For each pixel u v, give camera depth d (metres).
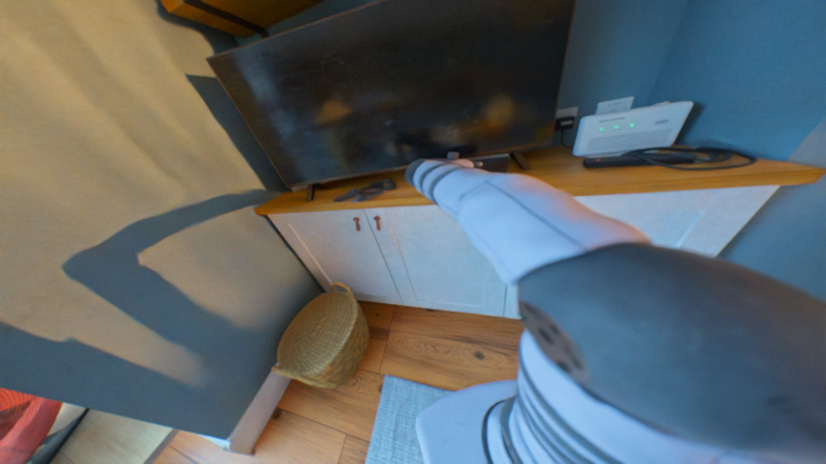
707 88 0.522
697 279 0.076
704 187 0.424
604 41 0.621
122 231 0.521
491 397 0.418
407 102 0.637
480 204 0.160
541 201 0.134
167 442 0.807
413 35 0.543
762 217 0.482
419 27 0.532
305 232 0.911
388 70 0.593
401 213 0.695
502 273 0.138
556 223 0.119
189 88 0.693
